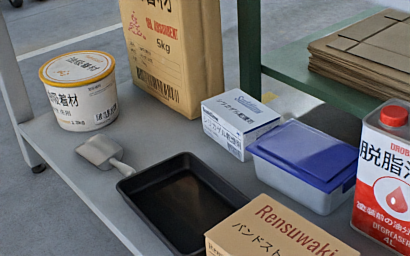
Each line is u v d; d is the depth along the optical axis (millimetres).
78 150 1212
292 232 803
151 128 1282
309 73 1479
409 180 804
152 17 1235
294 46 1640
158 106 1372
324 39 1488
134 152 1199
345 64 1382
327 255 760
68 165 1172
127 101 1405
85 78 1211
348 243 922
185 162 1127
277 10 2408
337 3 2438
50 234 1239
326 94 1379
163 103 1384
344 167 966
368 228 920
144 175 1076
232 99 1212
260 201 869
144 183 1082
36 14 2558
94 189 1093
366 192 885
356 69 1359
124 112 1356
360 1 2442
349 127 1550
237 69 1919
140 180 1074
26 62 2084
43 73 1247
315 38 1683
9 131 1646
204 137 1235
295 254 765
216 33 1230
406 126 814
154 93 1397
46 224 1270
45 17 2514
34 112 1739
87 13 2527
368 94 1354
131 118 1328
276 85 1797
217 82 1300
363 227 929
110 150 1186
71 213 1298
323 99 1396
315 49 1447
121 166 1101
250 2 1409
